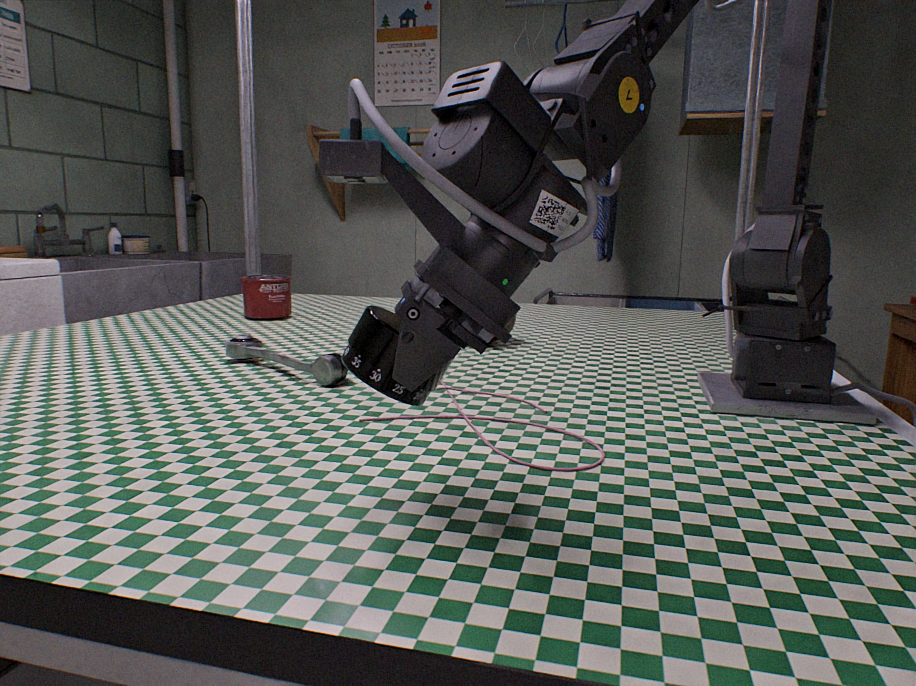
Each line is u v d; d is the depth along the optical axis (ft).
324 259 9.583
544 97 1.530
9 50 6.885
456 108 1.382
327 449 1.925
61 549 1.319
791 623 1.105
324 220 9.481
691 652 1.027
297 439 2.010
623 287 8.554
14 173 7.047
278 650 1.093
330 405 2.388
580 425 2.189
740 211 4.930
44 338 3.643
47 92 7.397
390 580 1.224
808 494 1.643
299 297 5.780
